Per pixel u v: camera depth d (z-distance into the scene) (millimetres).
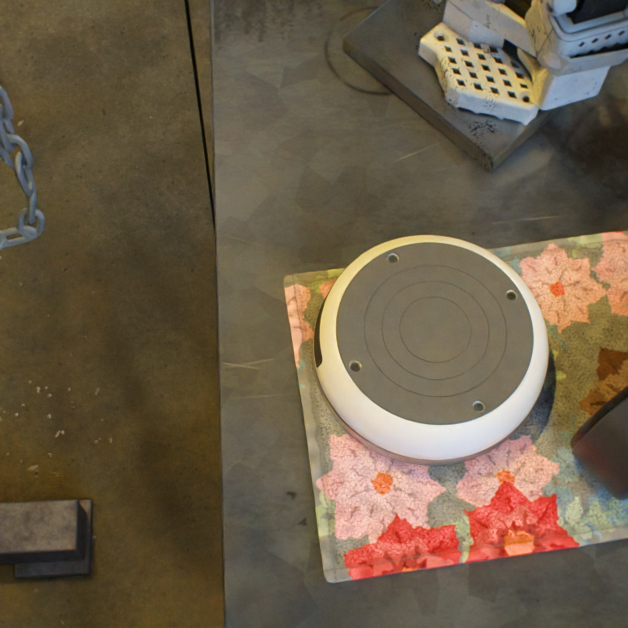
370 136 696
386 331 595
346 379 585
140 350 1390
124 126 1528
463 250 616
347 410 588
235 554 586
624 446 547
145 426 1348
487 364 588
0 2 1614
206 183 1492
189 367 1381
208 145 1517
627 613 576
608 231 670
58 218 1466
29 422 1348
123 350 1389
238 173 683
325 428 611
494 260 616
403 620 573
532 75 671
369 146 693
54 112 1536
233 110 703
